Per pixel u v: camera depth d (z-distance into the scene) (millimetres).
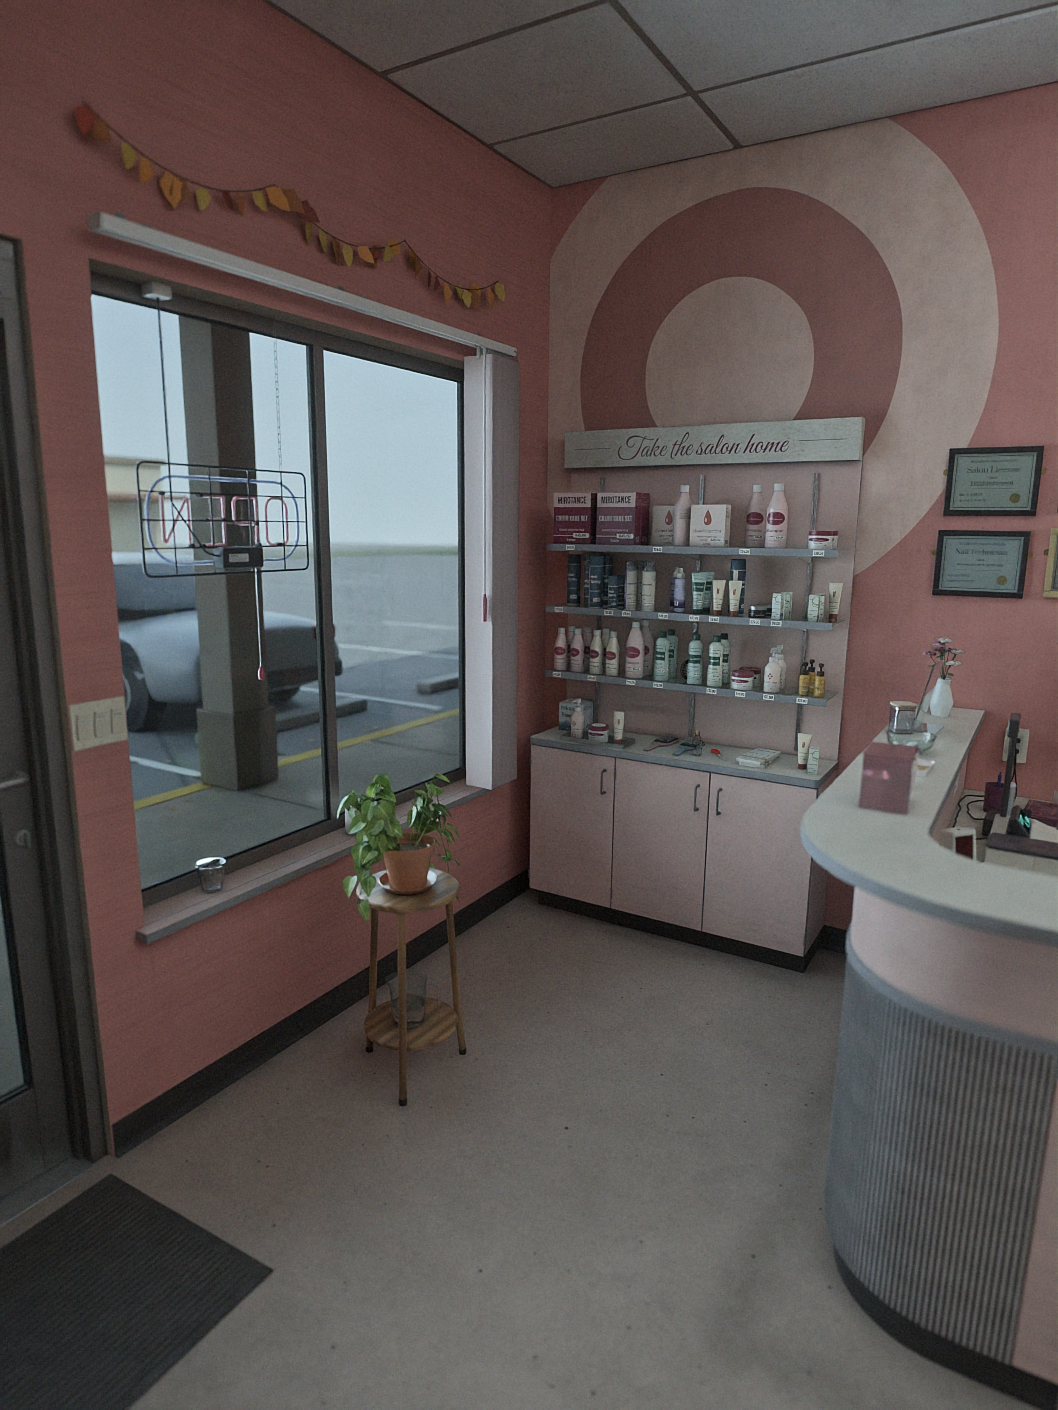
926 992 1677
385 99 2789
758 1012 3122
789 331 3276
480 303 3343
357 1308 1919
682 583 3479
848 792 2144
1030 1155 1604
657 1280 1999
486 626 3430
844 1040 1935
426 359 3263
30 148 1893
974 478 3035
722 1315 1910
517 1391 1736
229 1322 1881
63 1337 1834
